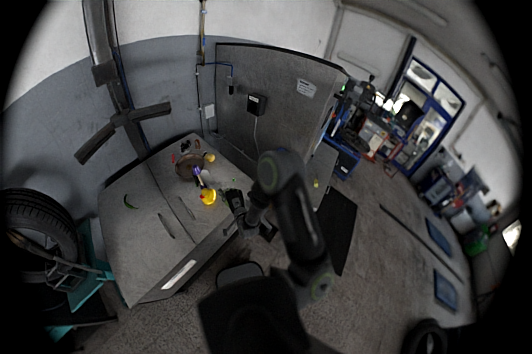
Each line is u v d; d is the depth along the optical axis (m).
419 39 0.904
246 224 0.424
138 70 0.489
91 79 0.270
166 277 0.404
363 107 2.835
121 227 0.432
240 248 1.179
